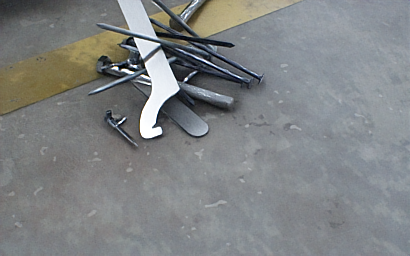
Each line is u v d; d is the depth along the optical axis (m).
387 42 0.725
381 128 0.622
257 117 0.630
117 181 0.566
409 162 0.590
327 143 0.605
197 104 0.642
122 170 0.576
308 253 0.514
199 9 0.764
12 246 0.514
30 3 0.768
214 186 0.564
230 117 0.629
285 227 0.533
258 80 0.671
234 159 0.588
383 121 0.629
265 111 0.636
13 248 0.512
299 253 0.514
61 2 0.771
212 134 0.611
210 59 0.681
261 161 0.587
